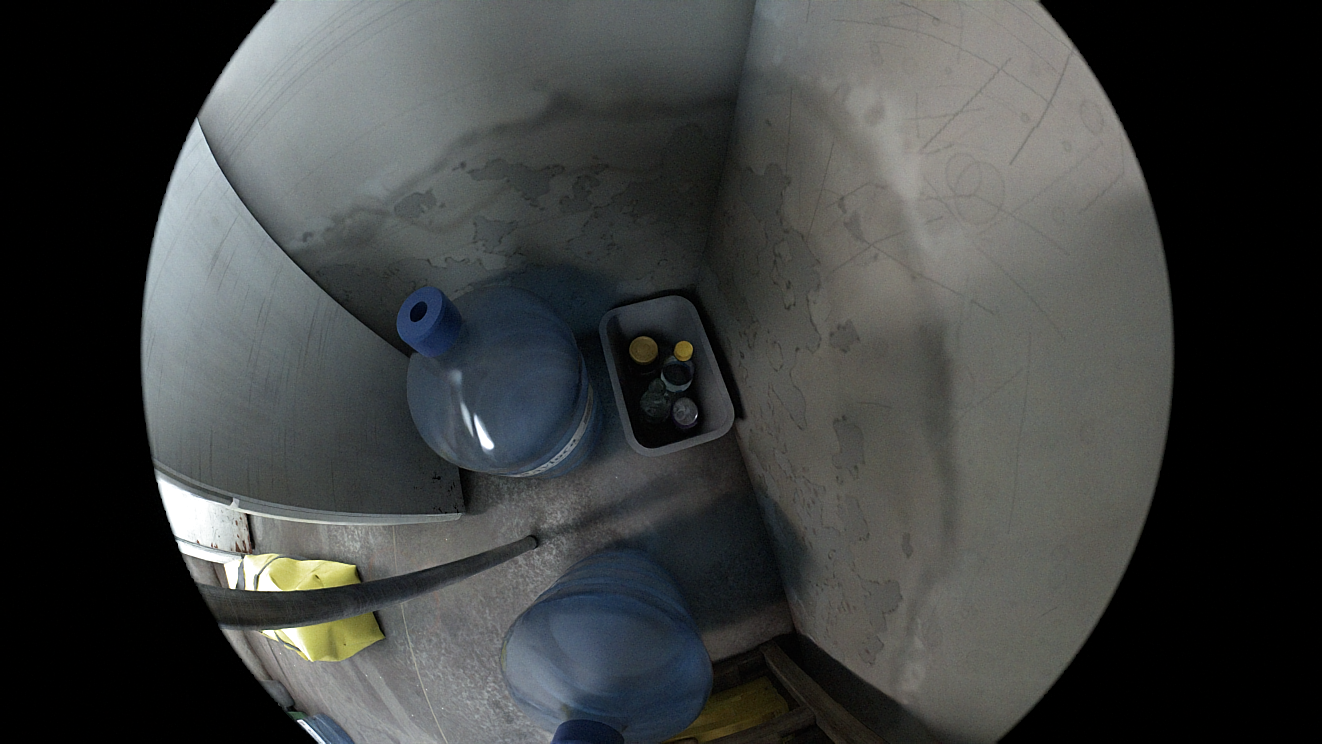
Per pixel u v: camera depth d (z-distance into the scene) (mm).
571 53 227
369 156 222
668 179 431
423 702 322
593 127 323
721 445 701
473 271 469
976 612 107
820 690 268
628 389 707
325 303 303
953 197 130
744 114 326
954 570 150
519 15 167
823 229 276
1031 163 61
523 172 347
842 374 305
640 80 279
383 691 290
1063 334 71
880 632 237
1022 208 81
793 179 292
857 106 172
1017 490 103
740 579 577
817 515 399
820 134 227
